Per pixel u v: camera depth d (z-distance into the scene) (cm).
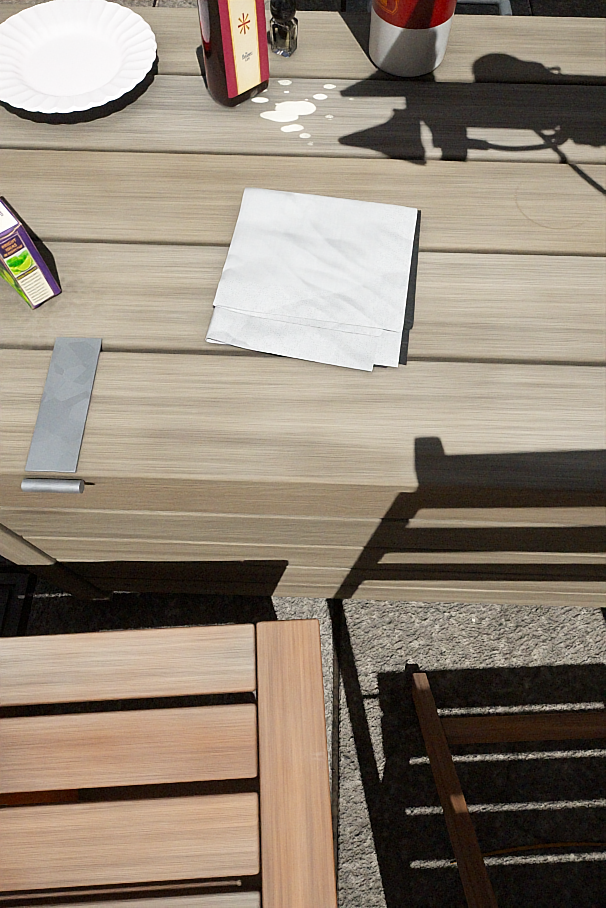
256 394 43.9
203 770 43.1
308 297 46.4
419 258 49.1
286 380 44.4
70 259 48.9
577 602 82.4
